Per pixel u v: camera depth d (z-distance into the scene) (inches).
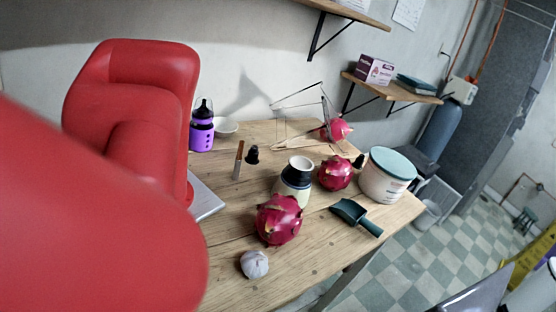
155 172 8.65
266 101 35.97
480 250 73.78
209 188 22.05
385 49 43.74
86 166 3.08
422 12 43.25
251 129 33.26
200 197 20.19
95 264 2.63
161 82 12.34
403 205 27.02
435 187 81.80
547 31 42.89
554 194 81.61
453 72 70.18
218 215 19.66
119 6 18.45
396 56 47.01
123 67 11.37
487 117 66.15
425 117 75.76
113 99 9.27
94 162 3.34
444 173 82.02
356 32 37.21
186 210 5.85
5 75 14.41
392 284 56.48
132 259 3.36
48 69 17.30
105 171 3.52
